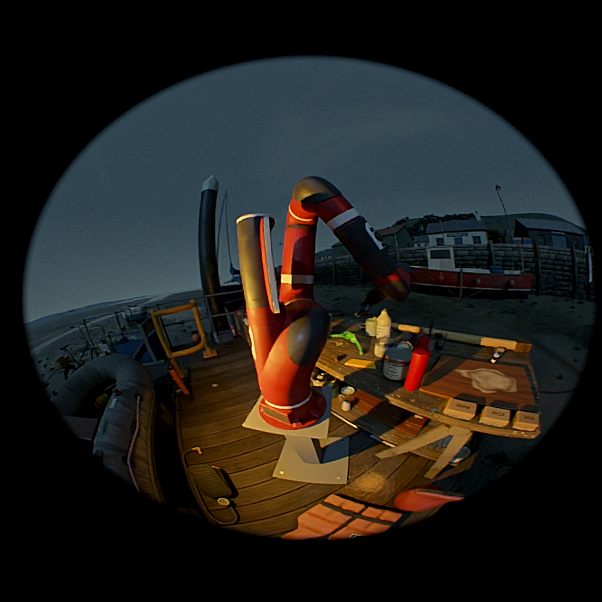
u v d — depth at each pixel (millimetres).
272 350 305
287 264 481
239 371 1713
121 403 280
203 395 1165
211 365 1817
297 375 290
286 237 485
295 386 300
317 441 471
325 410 371
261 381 325
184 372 1508
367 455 510
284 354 290
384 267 367
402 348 538
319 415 344
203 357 2038
